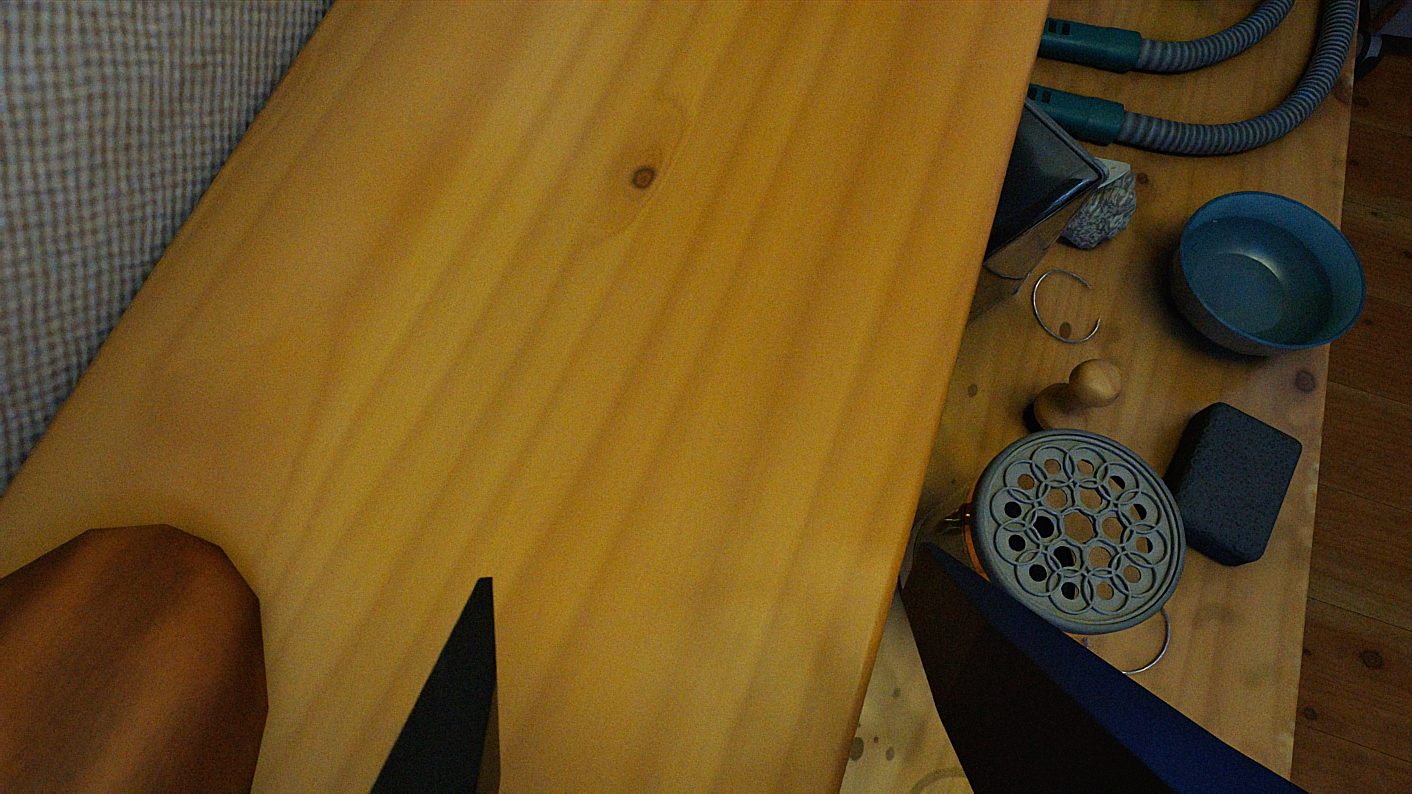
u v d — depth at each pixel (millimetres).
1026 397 584
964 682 97
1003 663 91
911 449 162
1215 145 641
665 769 142
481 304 174
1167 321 605
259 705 143
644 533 156
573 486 160
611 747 143
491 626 86
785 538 156
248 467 161
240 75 186
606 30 200
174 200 180
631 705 145
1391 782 1166
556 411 165
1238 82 684
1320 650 1231
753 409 165
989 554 388
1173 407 581
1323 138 663
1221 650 522
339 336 171
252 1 183
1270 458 534
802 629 150
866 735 505
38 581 140
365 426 164
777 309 173
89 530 149
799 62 196
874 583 153
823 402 165
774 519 157
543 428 164
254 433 164
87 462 162
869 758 501
